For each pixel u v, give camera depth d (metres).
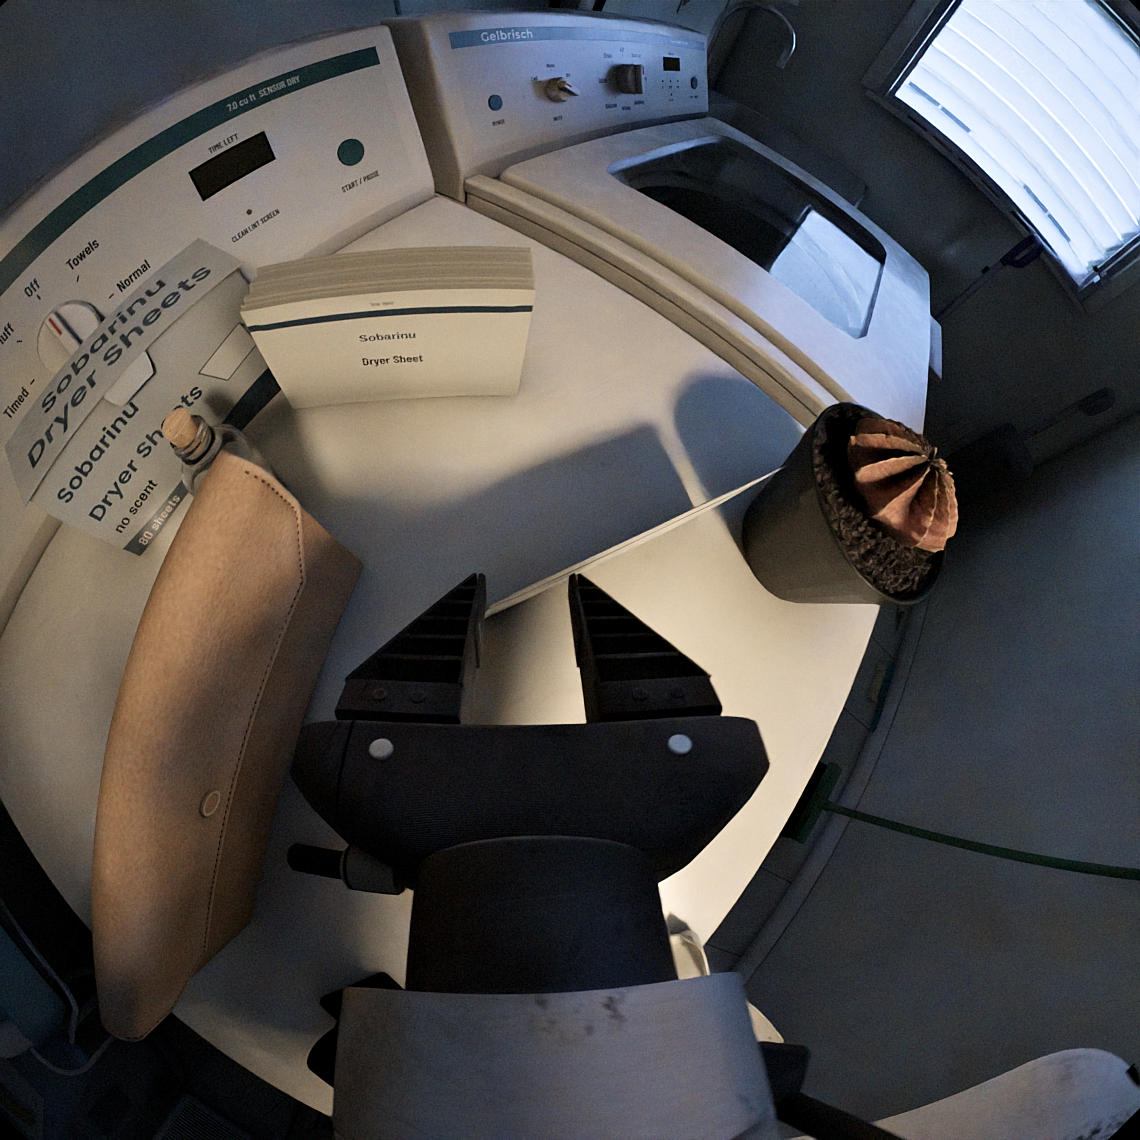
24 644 0.150
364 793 0.080
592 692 0.125
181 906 0.084
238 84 0.122
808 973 0.748
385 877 0.073
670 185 0.570
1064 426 0.861
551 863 0.063
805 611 0.275
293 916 0.163
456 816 0.077
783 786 0.240
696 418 0.298
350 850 0.077
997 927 0.411
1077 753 0.493
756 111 0.830
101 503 0.146
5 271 0.069
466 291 0.181
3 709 0.129
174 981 0.068
